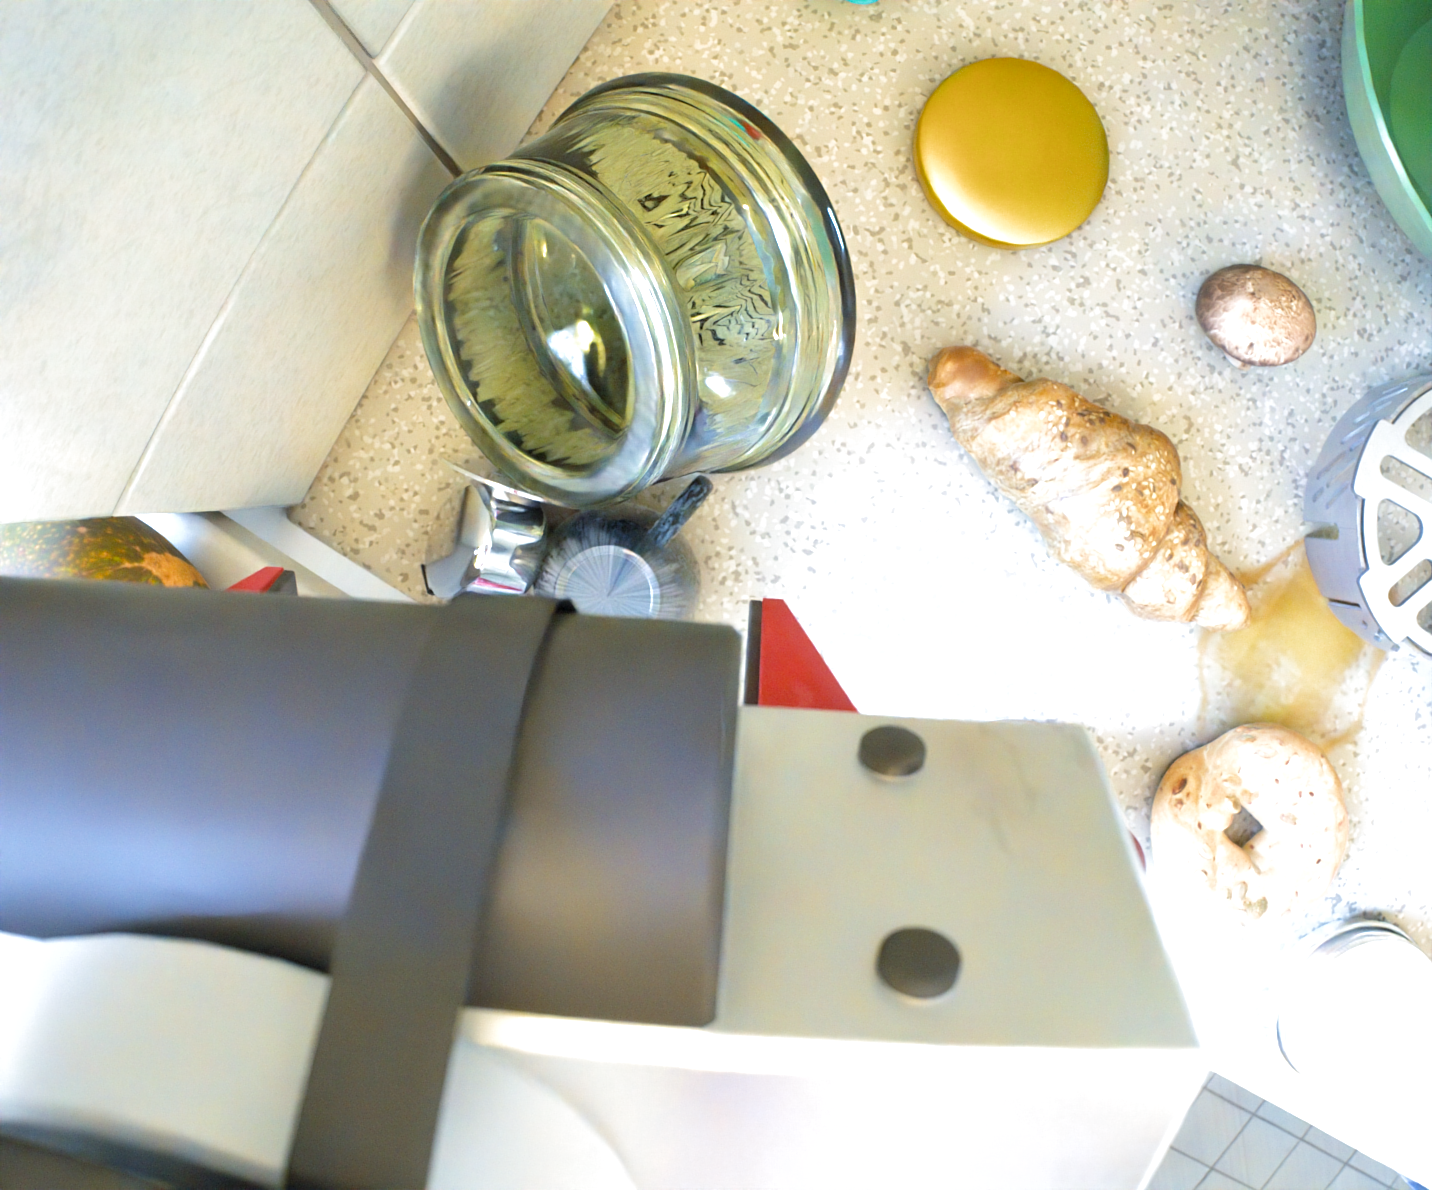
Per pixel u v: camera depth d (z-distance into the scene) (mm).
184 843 71
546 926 70
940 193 411
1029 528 437
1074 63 416
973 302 427
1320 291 426
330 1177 53
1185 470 434
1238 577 438
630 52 416
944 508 436
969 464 434
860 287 427
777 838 89
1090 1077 70
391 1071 57
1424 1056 464
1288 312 393
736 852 87
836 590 440
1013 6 414
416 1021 59
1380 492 392
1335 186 421
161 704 75
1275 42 414
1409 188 338
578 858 71
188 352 272
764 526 437
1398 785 449
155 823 71
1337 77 415
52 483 242
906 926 81
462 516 399
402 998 60
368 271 357
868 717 105
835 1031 72
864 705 445
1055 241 421
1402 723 446
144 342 248
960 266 426
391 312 402
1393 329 427
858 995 74
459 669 76
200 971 65
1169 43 415
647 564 385
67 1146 55
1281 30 413
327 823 71
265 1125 57
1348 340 428
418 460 434
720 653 81
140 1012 62
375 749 73
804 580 439
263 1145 56
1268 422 432
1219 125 418
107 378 241
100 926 72
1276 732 426
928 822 91
